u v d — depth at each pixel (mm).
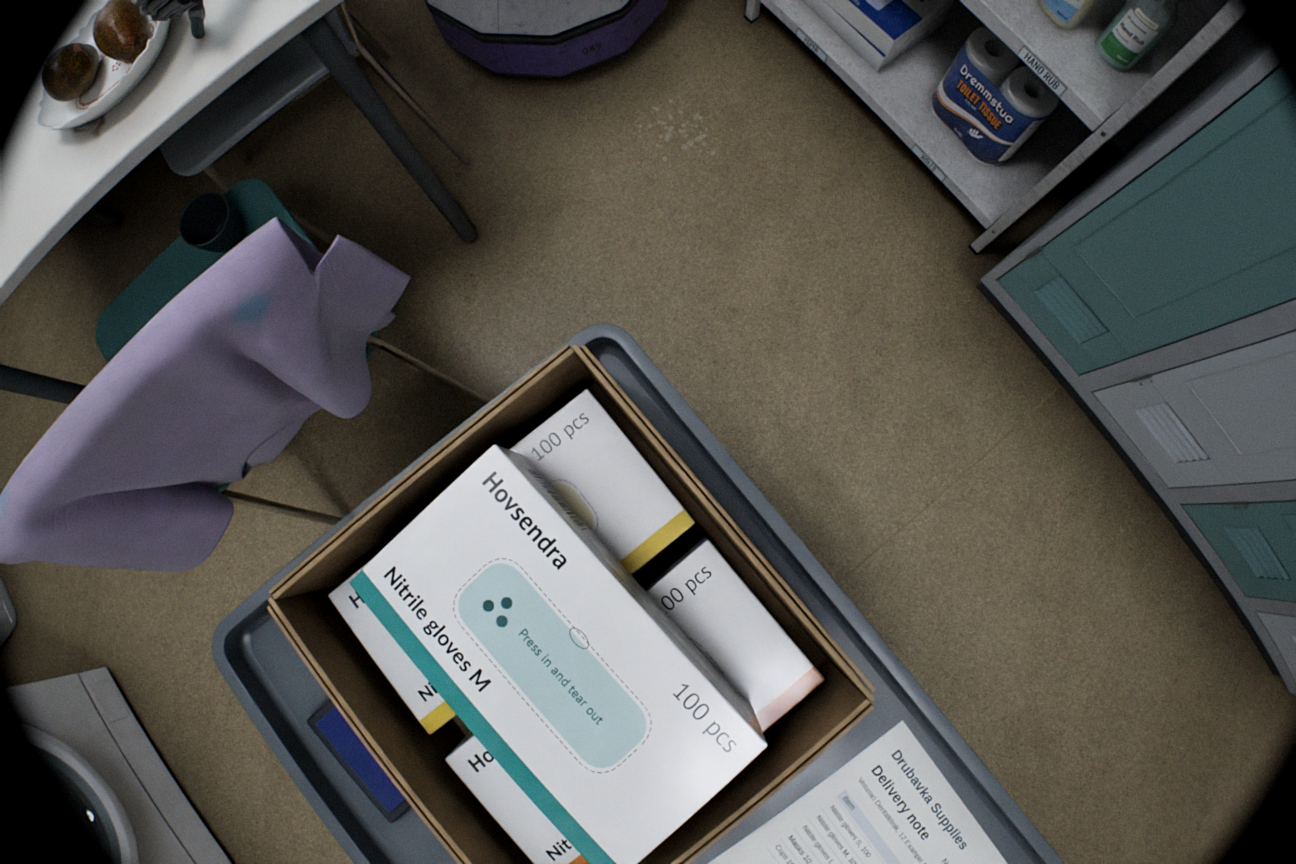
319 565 402
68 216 640
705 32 1463
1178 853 1167
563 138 1428
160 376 532
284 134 1450
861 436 1318
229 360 591
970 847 461
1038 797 1202
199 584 1298
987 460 1305
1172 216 791
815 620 384
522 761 348
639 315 1365
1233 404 893
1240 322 794
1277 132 578
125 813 1001
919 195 1393
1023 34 902
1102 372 1129
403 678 421
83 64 603
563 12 1238
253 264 542
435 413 1342
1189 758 1200
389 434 1338
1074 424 1312
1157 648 1239
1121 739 1213
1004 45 1097
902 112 1294
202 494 730
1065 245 1007
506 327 1366
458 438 409
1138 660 1237
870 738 476
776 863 463
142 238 1421
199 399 599
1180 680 1227
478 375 1352
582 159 1420
